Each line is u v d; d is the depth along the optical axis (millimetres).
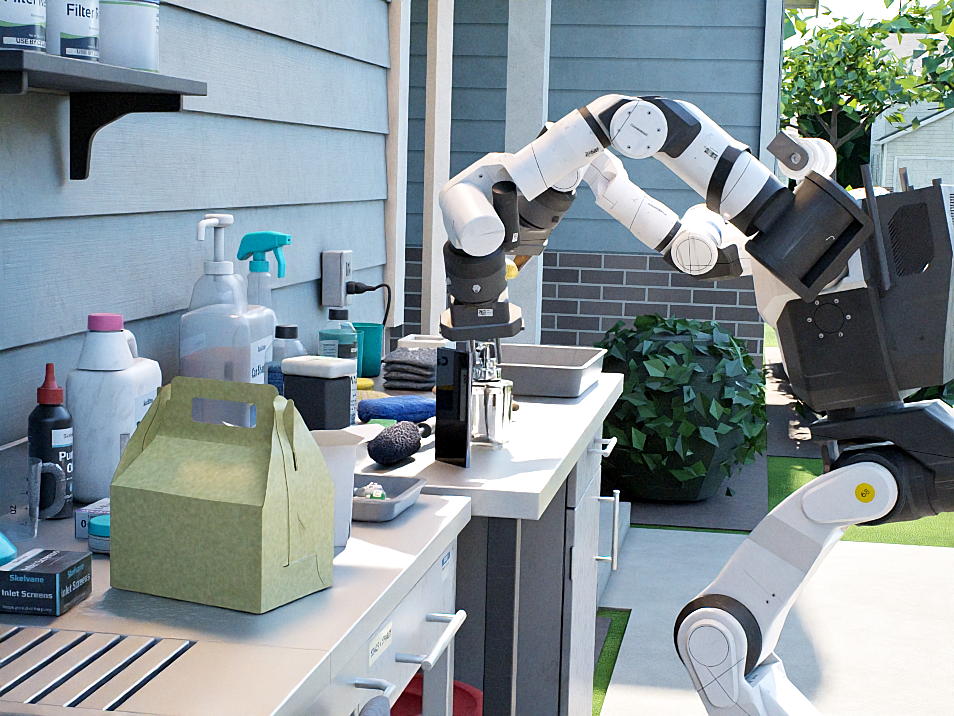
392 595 1620
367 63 3580
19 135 1914
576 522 2960
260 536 1481
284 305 3030
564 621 2964
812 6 11907
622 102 2166
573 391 2974
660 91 7540
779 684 2574
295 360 2209
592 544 3291
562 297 7722
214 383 1564
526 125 6068
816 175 2221
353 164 3480
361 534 1830
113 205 2188
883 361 2338
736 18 7443
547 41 6092
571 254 7690
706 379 6070
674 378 5990
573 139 2196
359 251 3558
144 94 2004
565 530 2946
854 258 2312
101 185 2150
